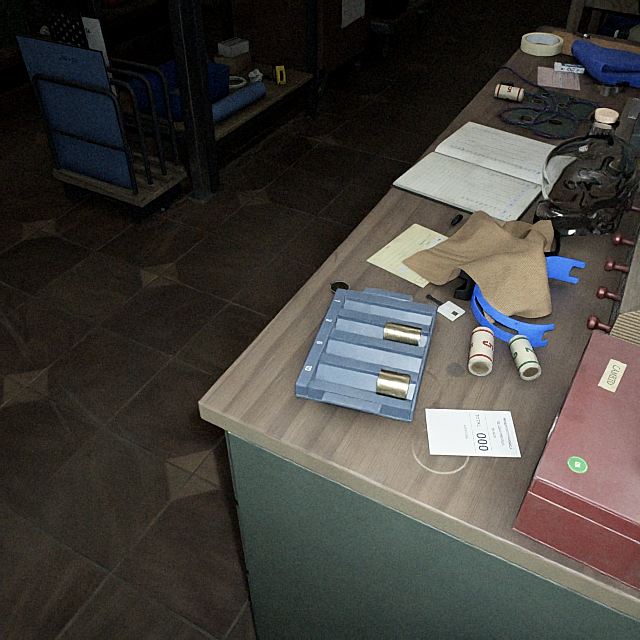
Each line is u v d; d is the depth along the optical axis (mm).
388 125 2967
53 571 1296
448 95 3260
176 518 1395
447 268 813
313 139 2849
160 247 2189
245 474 684
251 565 838
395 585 670
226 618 1229
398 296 741
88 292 1997
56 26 2025
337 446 600
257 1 2982
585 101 1242
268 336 715
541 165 1015
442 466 583
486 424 620
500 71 1370
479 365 664
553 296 775
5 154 2721
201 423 1601
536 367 654
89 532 1365
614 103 1246
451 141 1076
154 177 2333
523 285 738
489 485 568
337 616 800
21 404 1641
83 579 1284
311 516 668
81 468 1492
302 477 627
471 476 575
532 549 520
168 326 1878
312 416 627
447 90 3311
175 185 2409
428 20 4282
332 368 659
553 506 488
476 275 722
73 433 1571
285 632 937
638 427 515
